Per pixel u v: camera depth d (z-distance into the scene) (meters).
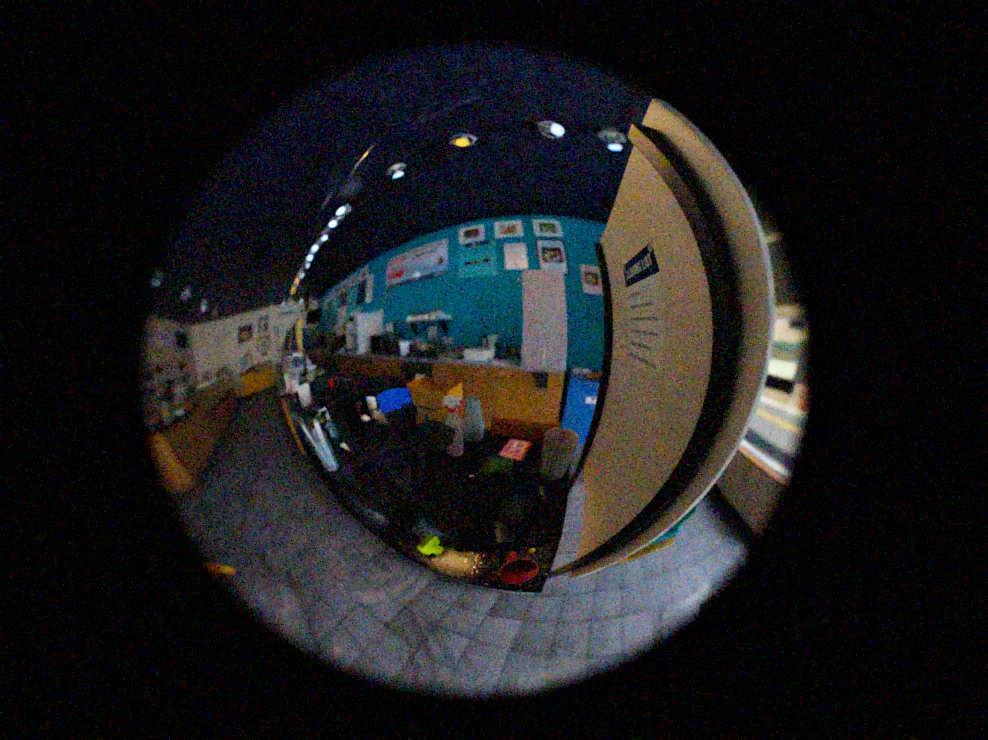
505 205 1.688
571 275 1.933
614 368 0.477
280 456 0.863
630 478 0.197
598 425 0.571
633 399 0.305
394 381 0.300
